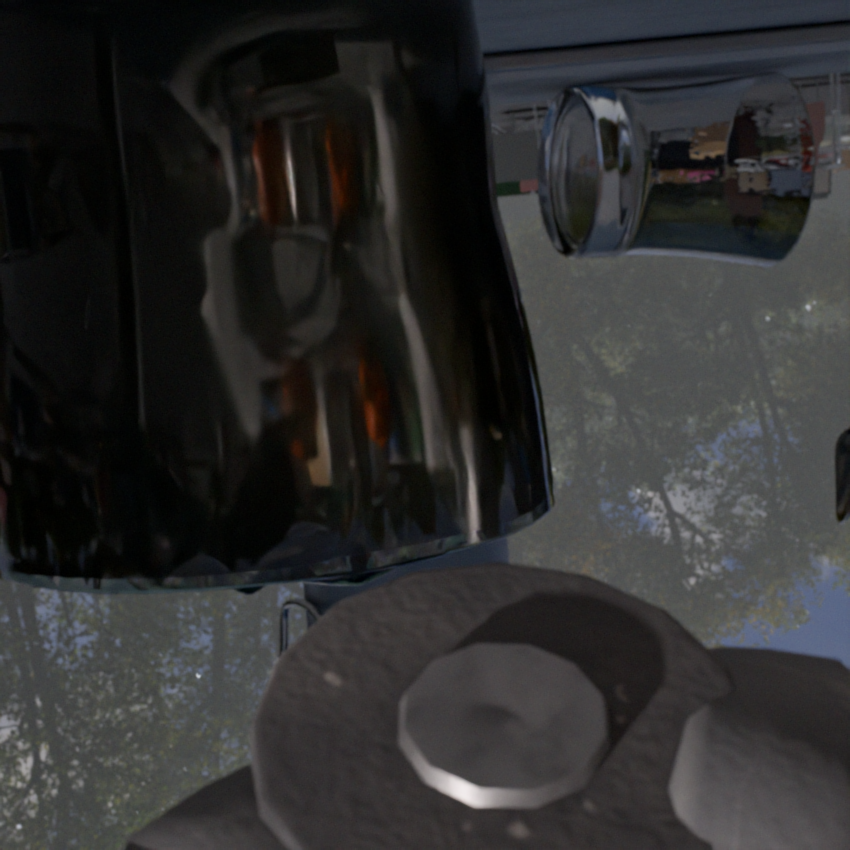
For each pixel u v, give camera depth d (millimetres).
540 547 48602
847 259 46923
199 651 34283
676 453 45190
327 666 51
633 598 53
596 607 53
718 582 45267
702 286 47865
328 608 647
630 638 52
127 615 32951
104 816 33024
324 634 52
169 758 35539
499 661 50
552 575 54
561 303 44868
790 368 46342
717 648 54
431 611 53
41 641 33800
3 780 34553
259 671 39457
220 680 38838
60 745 32953
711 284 45332
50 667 34050
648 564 46177
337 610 53
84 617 37414
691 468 45122
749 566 47680
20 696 32767
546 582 54
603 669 51
